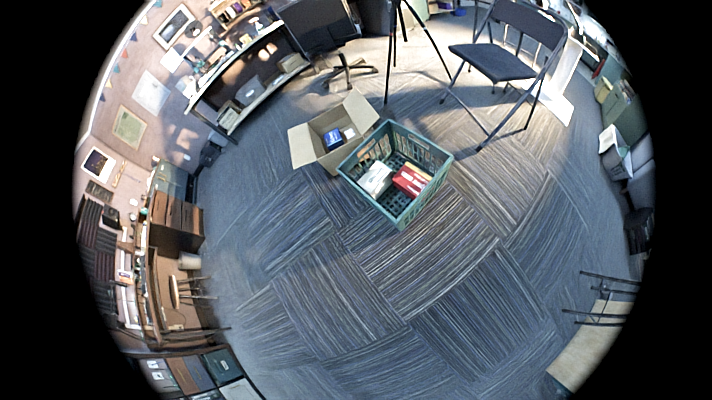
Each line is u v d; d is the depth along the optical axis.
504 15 0.260
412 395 0.400
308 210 0.955
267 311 0.798
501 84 0.878
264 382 0.560
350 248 0.811
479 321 0.501
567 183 0.515
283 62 1.320
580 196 0.444
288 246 0.913
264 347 0.699
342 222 0.870
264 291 0.853
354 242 0.816
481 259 0.612
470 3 1.891
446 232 0.708
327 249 0.842
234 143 1.528
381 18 1.354
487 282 0.563
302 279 0.819
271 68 1.584
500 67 0.398
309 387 0.525
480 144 0.791
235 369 0.564
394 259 0.735
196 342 0.579
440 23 1.531
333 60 1.619
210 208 1.363
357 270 0.763
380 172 0.763
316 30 0.715
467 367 0.402
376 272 0.736
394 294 0.676
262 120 1.548
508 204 0.645
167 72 0.578
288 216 0.984
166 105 0.835
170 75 0.641
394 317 0.633
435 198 0.776
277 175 1.139
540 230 0.534
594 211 0.351
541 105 0.711
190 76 0.880
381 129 0.689
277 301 0.807
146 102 0.537
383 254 0.757
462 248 0.659
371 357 0.569
